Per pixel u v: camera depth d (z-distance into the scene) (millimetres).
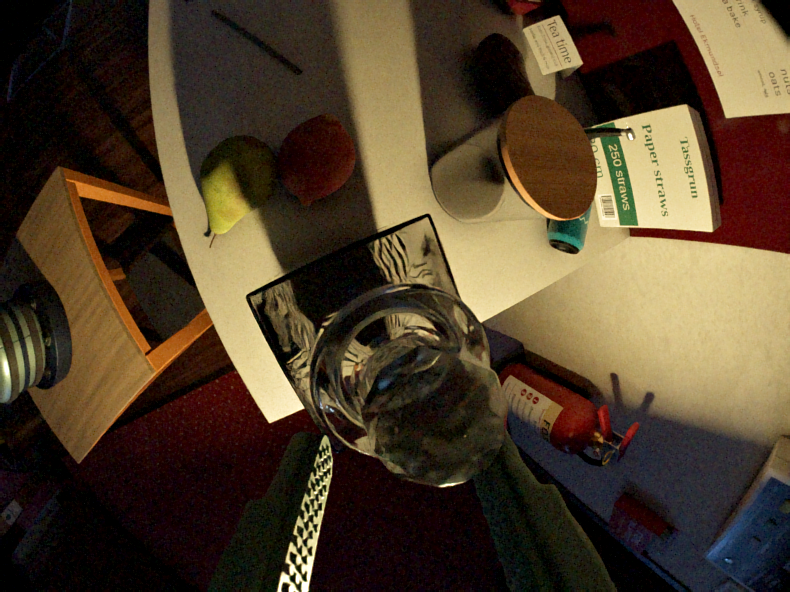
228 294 275
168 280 764
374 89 277
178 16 160
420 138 304
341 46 252
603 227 413
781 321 167
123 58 571
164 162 221
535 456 1260
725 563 168
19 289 156
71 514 574
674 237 345
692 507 370
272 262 284
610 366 630
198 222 250
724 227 240
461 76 301
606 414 549
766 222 160
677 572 372
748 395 243
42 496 614
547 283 391
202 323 571
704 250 297
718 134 181
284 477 66
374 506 1453
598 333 640
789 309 150
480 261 353
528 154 184
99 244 796
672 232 346
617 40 235
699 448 367
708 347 333
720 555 191
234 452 1167
